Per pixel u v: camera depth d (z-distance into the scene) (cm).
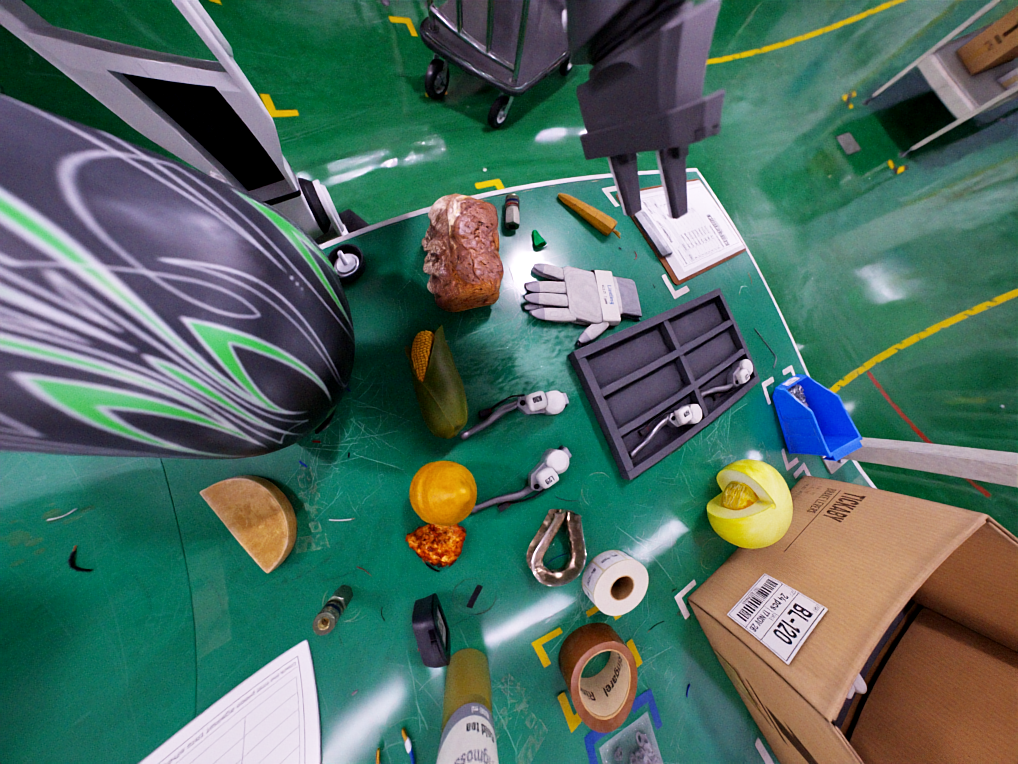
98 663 28.3
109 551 29.5
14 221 13.1
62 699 27.9
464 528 37.3
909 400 183.2
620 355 46.6
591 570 38.3
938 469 43.7
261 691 29.3
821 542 38.8
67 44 31.2
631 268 51.5
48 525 29.5
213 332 15.7
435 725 31.7
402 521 36.6
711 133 16.1
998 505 172.6
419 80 152.2
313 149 128.9
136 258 14.1
